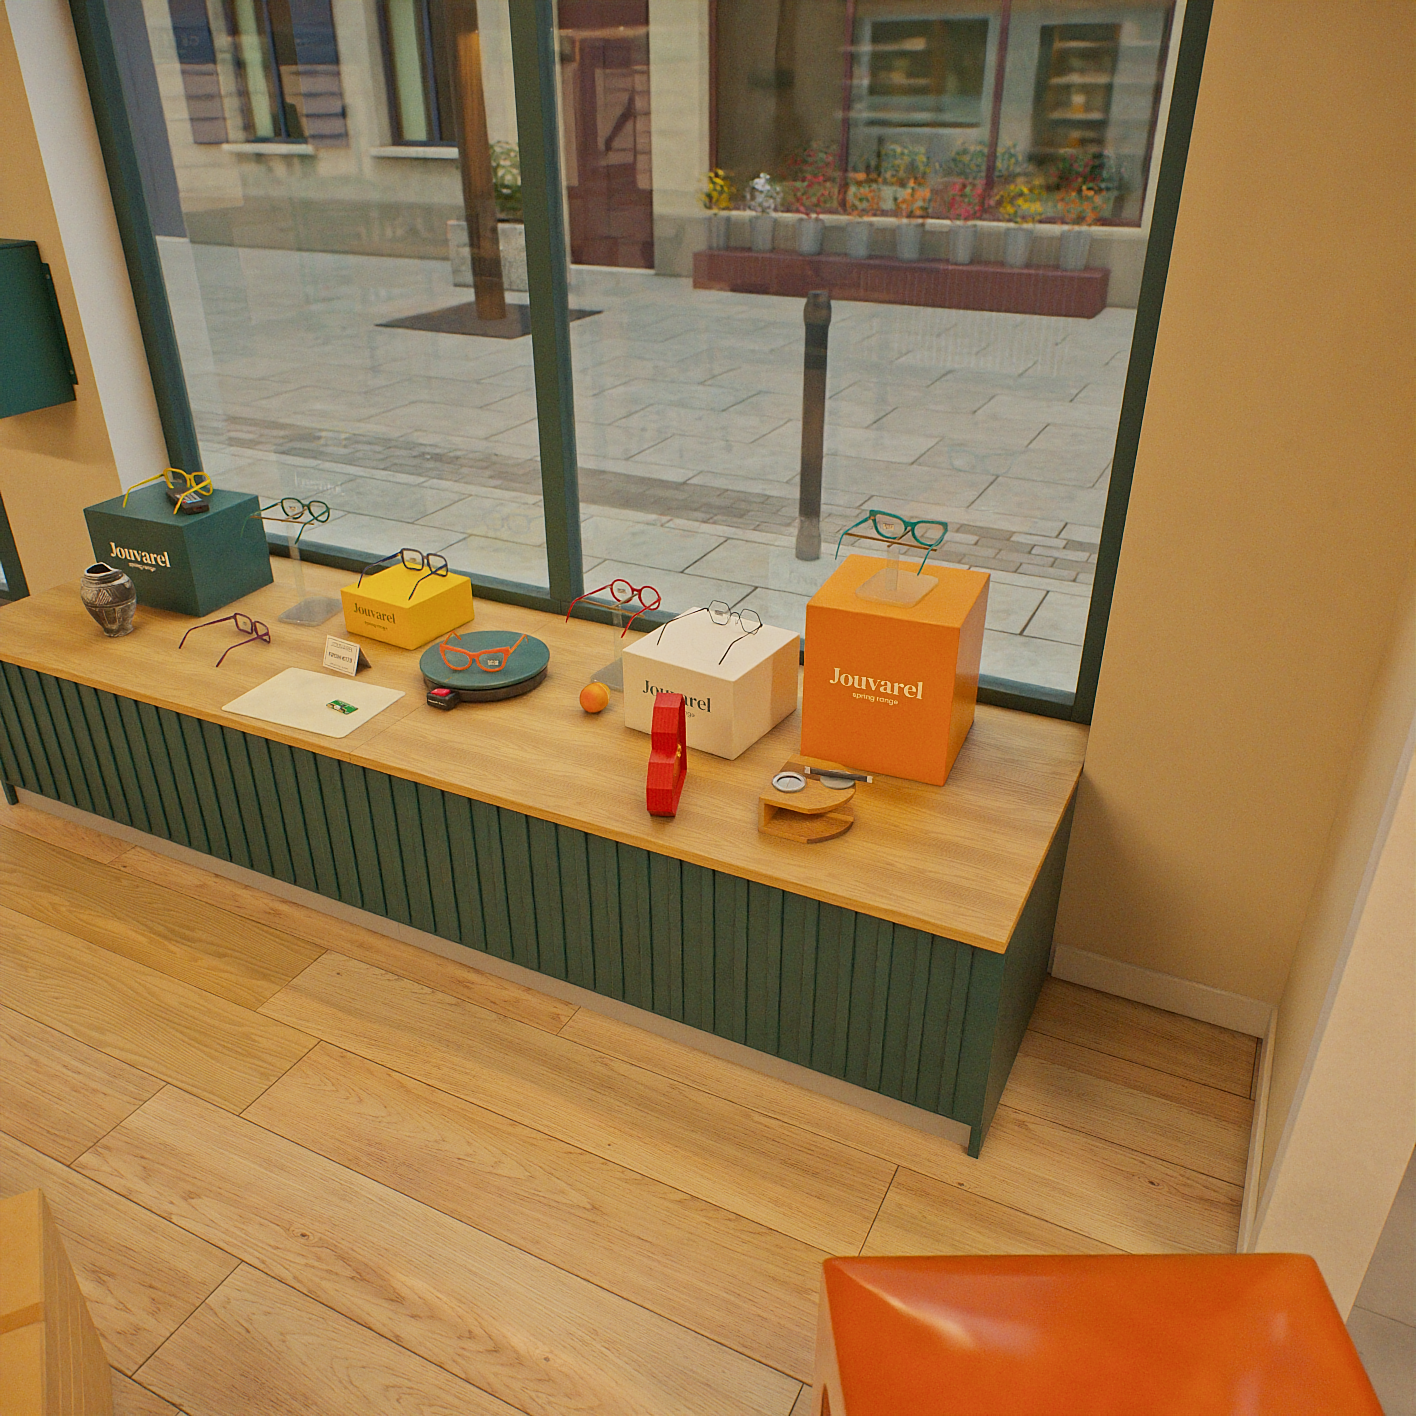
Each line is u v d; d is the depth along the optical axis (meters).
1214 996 2.161
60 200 2.686
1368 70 1.511
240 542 2.760
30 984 2.302
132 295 2.897
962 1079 1.836
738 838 1.899
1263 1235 1.535
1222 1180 1.880
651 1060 2.115
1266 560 1.815
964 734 2.160
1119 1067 2.095
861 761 2.076
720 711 2.085
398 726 2.236
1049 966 2.313
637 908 2.005
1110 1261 1.183
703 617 2.284
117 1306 1.694
